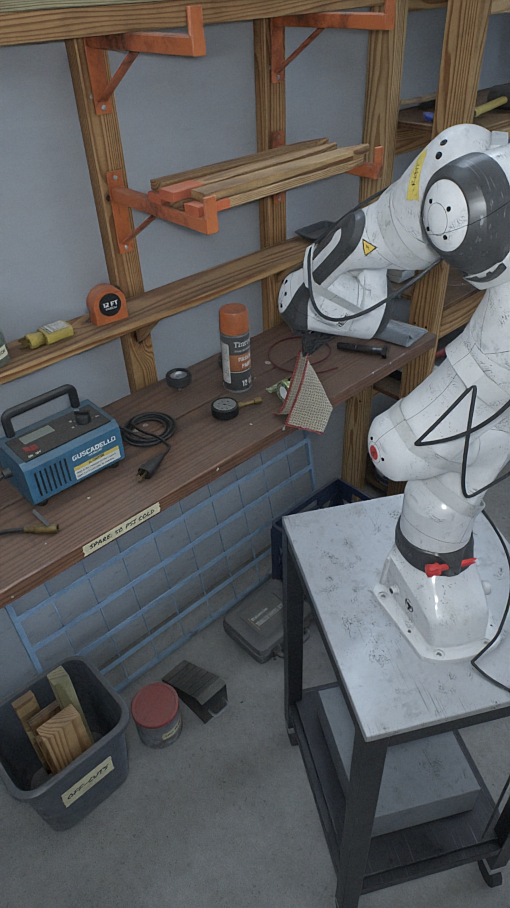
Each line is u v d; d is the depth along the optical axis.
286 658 1.481
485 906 1.408
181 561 1.985
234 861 1.496
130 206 1.206
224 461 1.278
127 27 0.989
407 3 1.492
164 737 1.690
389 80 1.579
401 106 1.771
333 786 1.415
